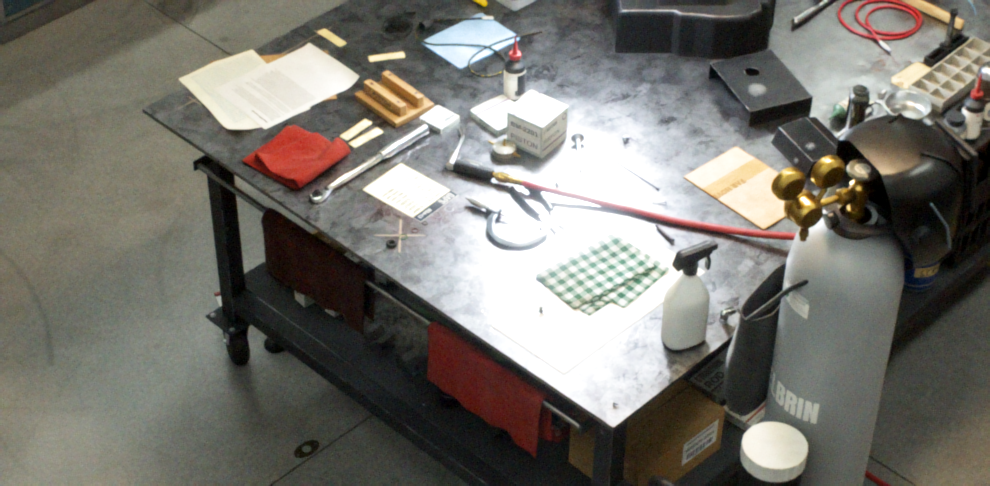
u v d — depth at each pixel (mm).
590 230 4330
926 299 5065
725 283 4197
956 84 4724
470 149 4552
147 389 5199
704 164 4516
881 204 3838
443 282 4192
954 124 4515
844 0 5049
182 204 5798
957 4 5039
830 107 4690
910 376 5262
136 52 6399
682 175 4483
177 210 5776
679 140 4585
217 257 4996
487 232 4314
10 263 5586
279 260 4608
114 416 5121
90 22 6531
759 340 3920
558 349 4033
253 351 5315
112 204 5795
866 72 4803
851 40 4909
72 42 6440
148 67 6335
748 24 4779
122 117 6126
